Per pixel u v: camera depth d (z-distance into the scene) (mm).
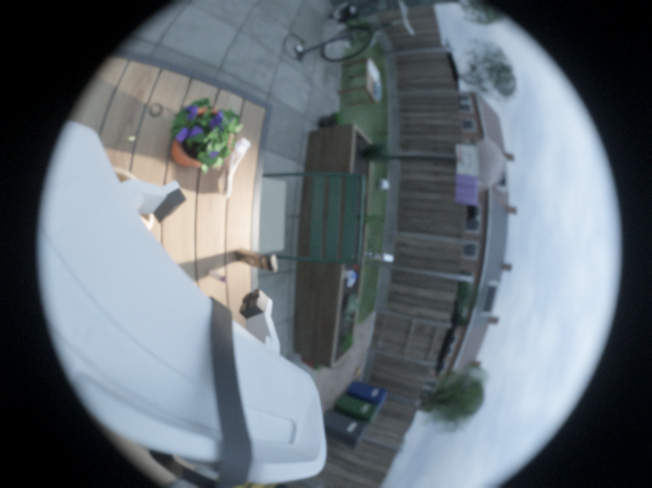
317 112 1825
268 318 125
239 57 904
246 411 59
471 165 3001
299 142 1693
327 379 2912
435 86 3286
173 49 496
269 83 1224
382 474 1908
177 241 380
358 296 2070
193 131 250
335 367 3112
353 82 2382
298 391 96
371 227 3567
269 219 931
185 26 452
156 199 73
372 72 1910
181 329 53
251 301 127
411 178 3948
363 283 3549
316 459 58
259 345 91
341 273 1658
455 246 3544
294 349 2007
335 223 926
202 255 445
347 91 1984
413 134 3830
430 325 3845
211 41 663
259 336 119
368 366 4671
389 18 2364
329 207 917
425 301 3913
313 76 1637
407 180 4013
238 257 528
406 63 3528
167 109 272
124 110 183
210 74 794
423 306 3968
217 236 478
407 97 3722
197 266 434
